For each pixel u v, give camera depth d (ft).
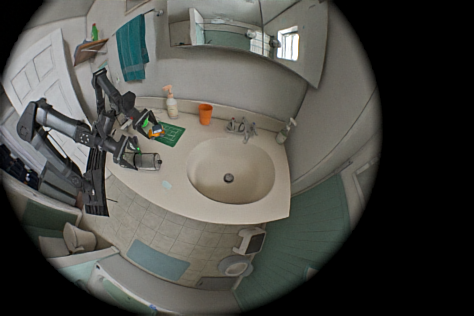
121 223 1.749
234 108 1.609
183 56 1.299
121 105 1.188
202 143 1.523
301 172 0.598
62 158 0.303
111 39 1.052
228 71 1.251
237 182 1.370
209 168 1.629
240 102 1.537
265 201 0.677
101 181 0.823
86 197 0.520
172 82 1.732
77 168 0.529
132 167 0.978
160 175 1.128
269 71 0.917
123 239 1.101
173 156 1.336
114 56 1.484
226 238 1.483
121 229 1.500
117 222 1.715
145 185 1.013
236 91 1.433
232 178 1.401
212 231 1.855
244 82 1.264
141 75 1.480
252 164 1.502
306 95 0.630
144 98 2.165
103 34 0.845
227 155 1.728
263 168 1.265
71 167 0.406
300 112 0.876
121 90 2.327
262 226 1.354
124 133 1.391
